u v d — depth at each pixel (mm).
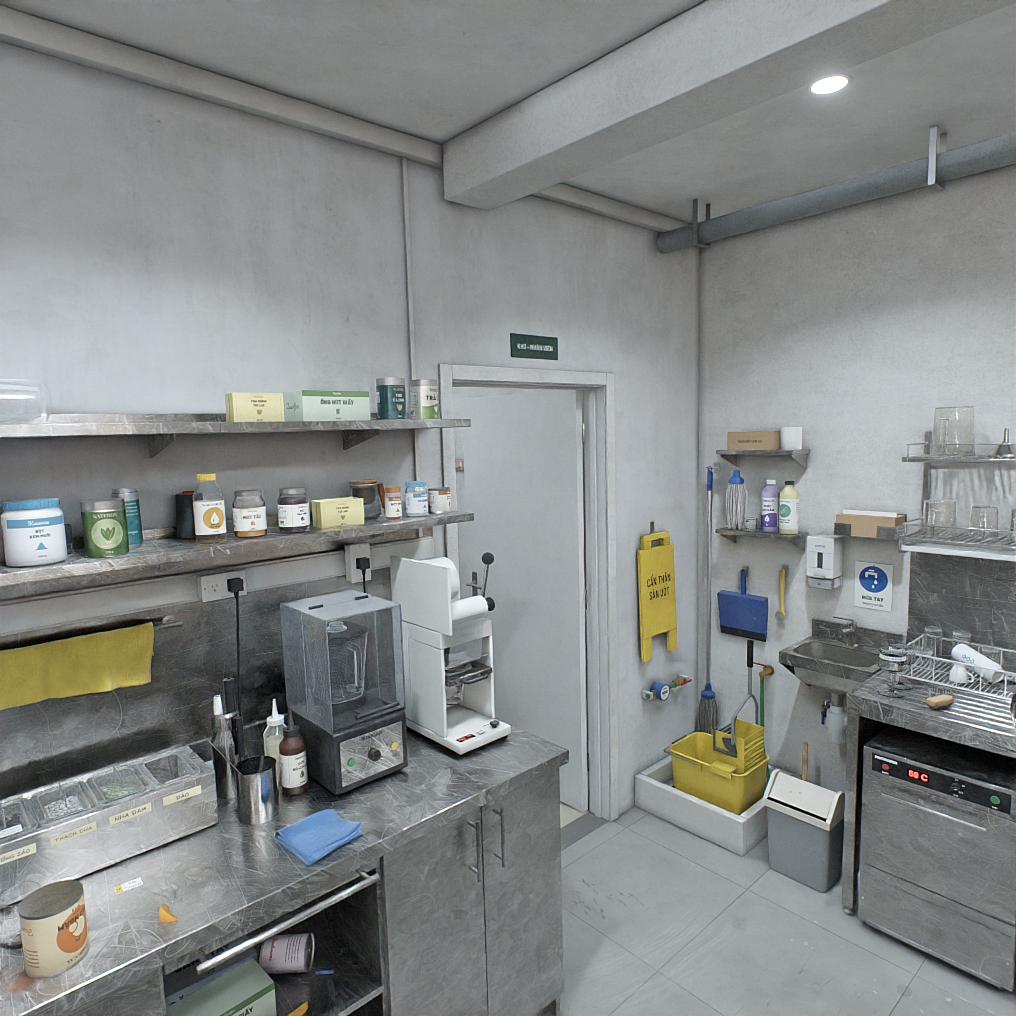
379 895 1677
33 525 1451
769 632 3340
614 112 1772
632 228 3060
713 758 3124
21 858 1410
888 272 2799
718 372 3406
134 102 1724
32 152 1592
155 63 1713
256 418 1776
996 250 2527
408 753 2029
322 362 2110
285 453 2050
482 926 1890
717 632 3554
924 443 2708
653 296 3194
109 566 1521
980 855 2182
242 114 1902
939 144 2424
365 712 1775
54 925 1211
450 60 1785
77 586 1706
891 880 2394
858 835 2543
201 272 1857
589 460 3104
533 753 2006
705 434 3494
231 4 1529
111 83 1688
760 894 2699
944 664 2748
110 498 1604
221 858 1547
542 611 3371
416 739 2121
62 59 1619
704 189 2815
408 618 2115
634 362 3133
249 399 1762
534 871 2017
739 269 3272
